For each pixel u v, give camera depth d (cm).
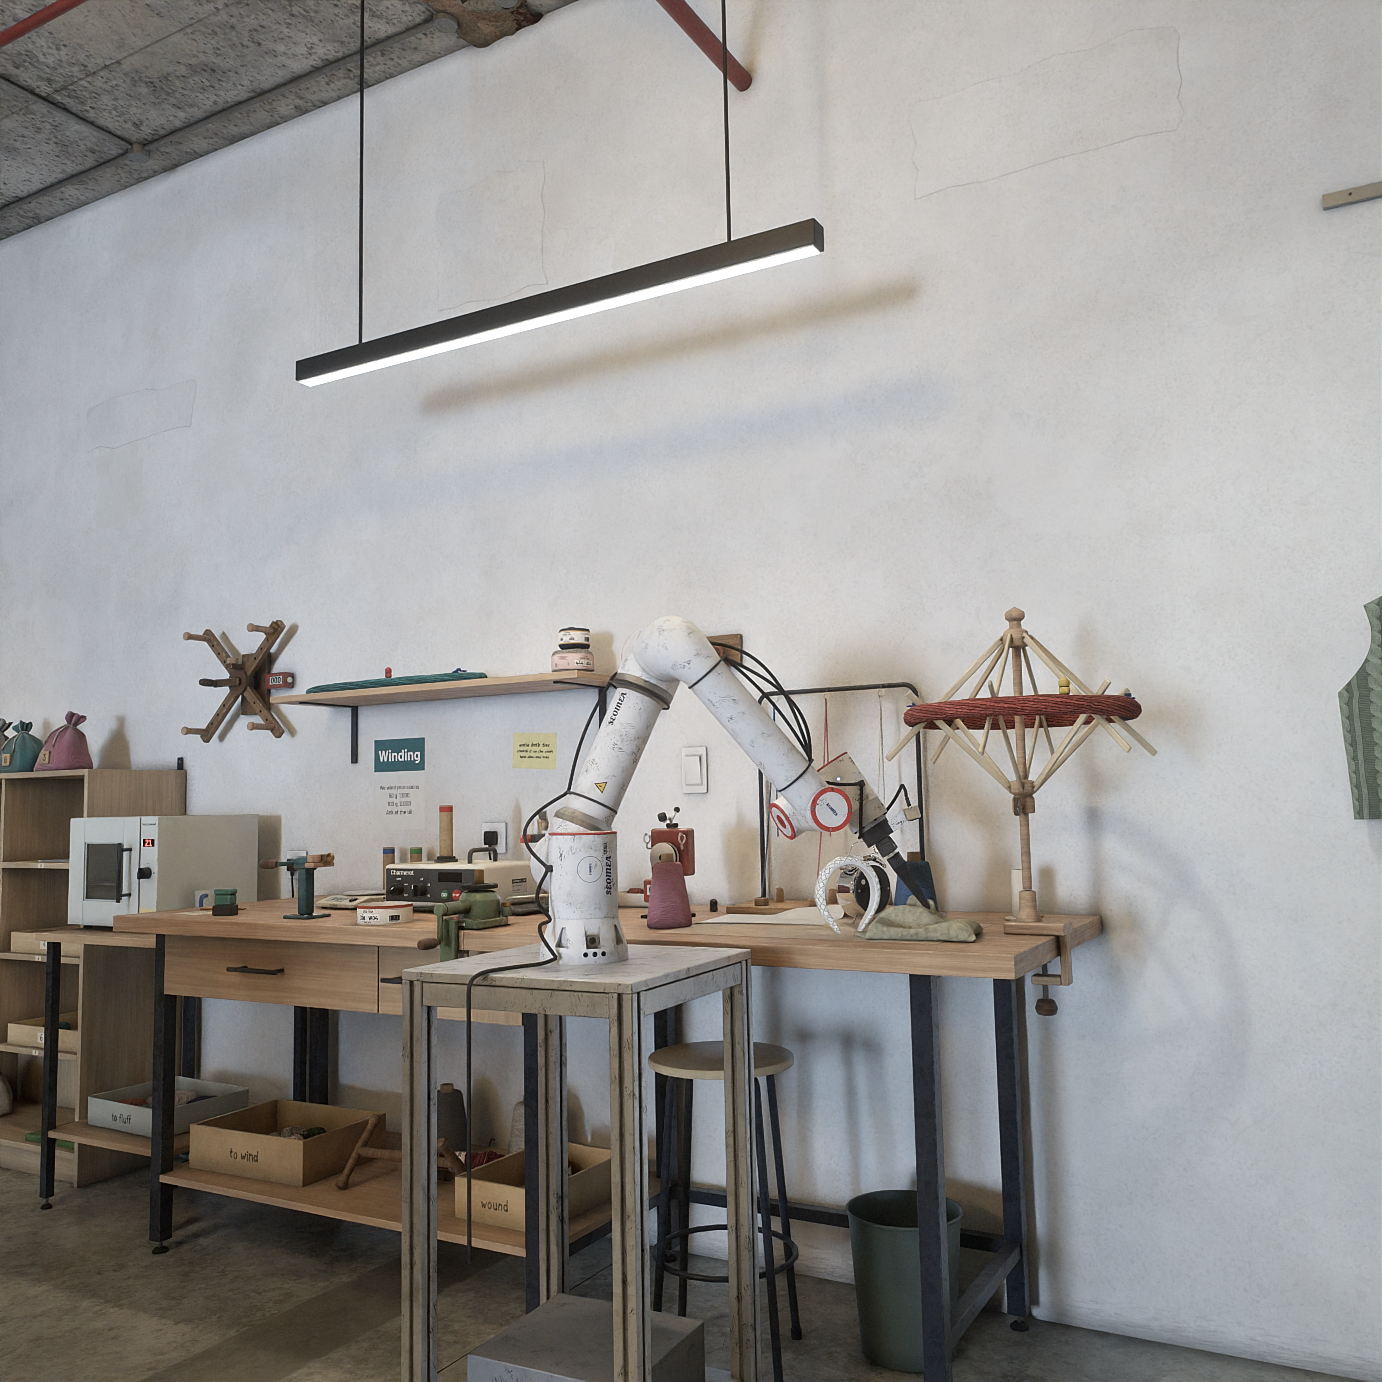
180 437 420.5
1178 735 253.3
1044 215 275.5
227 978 301.3
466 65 366.8
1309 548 243.7
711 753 307.9
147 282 435.9
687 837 272.4
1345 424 242.2
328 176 393.2
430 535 360.2
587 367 336.1
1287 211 250.3
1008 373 277.0
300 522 387.9
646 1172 175.1
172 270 429.4
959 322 283.6
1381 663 229.6
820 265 302.7
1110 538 263.1
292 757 382.0
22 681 455.7
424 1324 187.7
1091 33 273.2
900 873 224.8
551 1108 223.5
